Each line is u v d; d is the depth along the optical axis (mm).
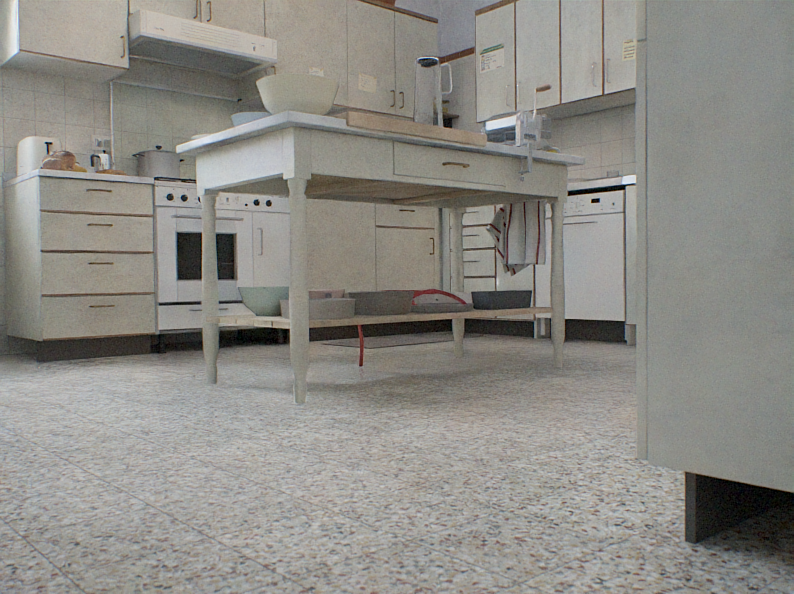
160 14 3883
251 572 954
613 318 4062
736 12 964
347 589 898
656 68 1049
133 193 3677
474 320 4934
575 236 4232
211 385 2647
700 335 1011
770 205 939
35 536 1098
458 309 2748
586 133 4862
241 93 4664
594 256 4142
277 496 1286
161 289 3755
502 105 4944
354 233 4561
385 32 5036
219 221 3956
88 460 1560
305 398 2254
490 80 5017
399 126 2372
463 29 5652
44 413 2123
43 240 3411
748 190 958
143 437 1782
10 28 3662
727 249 981
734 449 981
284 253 4227
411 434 1782
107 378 2870
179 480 1396
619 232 4021
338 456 1570
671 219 1038
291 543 1057
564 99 4575
